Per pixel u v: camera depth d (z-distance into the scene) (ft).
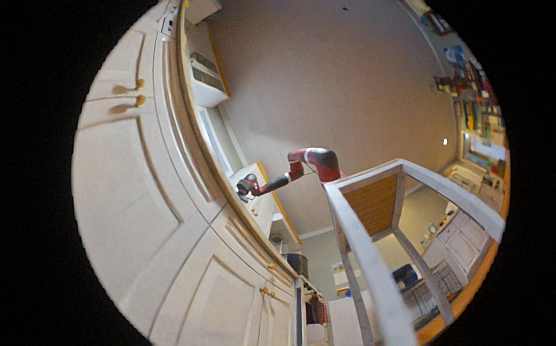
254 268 1.357
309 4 2.451
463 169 3.932
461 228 1.337
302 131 5.944
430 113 4.784
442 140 5.385
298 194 7.193
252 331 0.568
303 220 7.900
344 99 5.265
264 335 0.613
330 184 1.288
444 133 5.110
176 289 0.356
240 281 1.025
